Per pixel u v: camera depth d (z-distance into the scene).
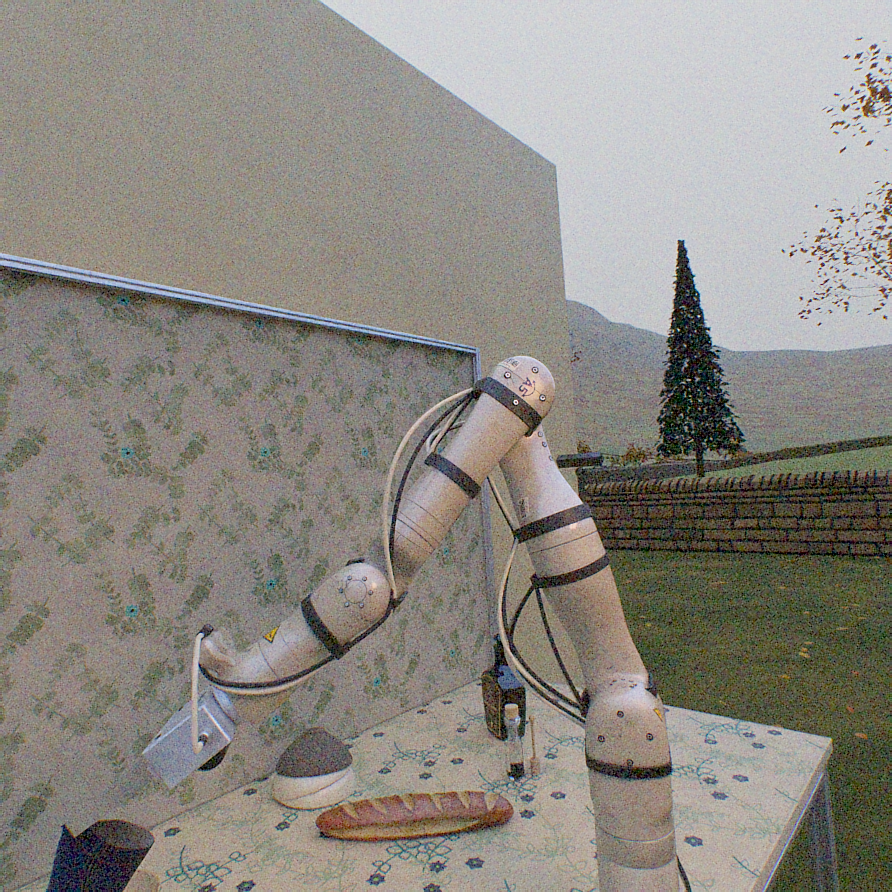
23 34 1.200
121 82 1.339
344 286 1.785
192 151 1.454
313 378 1.449
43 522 1.013
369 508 1.545
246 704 0.644
